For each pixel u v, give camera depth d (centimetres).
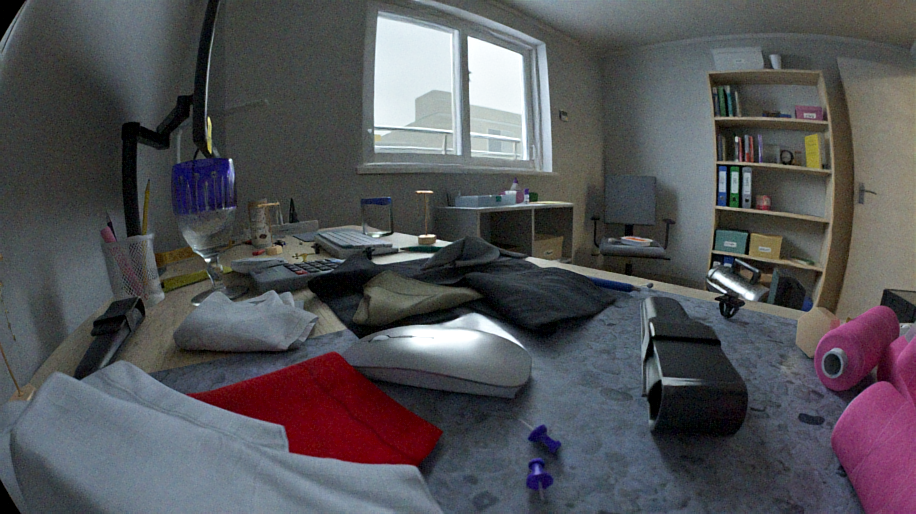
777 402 11.2
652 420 12.2
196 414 9.2
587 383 16.4
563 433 12.6
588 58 237.1
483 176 186.4
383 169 144.4
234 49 87.8
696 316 23.9
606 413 13.7
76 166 20.0
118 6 14.6
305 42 106.9
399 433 12.2
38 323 10.3
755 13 108.2
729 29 142.4
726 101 168.0
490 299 28.3
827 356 10.6
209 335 18.3
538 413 14.2
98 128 25.0
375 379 17.3
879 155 81.8
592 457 10.9
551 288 29.8
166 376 14.3
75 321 18.9
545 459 11.1
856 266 112.0
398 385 16.9
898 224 78.1
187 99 40.7
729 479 7.8
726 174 172.6
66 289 17.9
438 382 15.3
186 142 87.1
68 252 19.2
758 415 10.8
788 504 5.2
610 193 239.3
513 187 188.8
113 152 33.2
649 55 210.9
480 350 16.9
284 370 14.9
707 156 201.1
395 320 25.2
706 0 117.3
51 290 14.2
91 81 17.8
